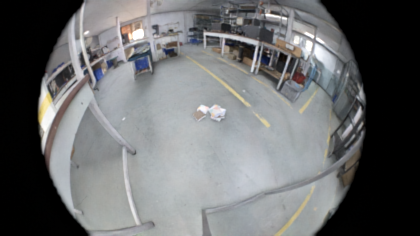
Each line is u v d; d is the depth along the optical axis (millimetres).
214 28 2701
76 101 185
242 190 583
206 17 4127
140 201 483
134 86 1601
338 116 1151
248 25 1479
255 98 1348
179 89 1459
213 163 748
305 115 1131
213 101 1269
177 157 776
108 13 889
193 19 4270
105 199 378
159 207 481
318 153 648
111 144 788
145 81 1706
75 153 545
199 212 481
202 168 719
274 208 420
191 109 1165
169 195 558
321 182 374
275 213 384
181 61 2458
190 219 439
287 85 1322
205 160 765
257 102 1285
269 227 302
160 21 3709
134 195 506
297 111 1190
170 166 719
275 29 3699
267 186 573
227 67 2162
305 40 2331
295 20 1339
